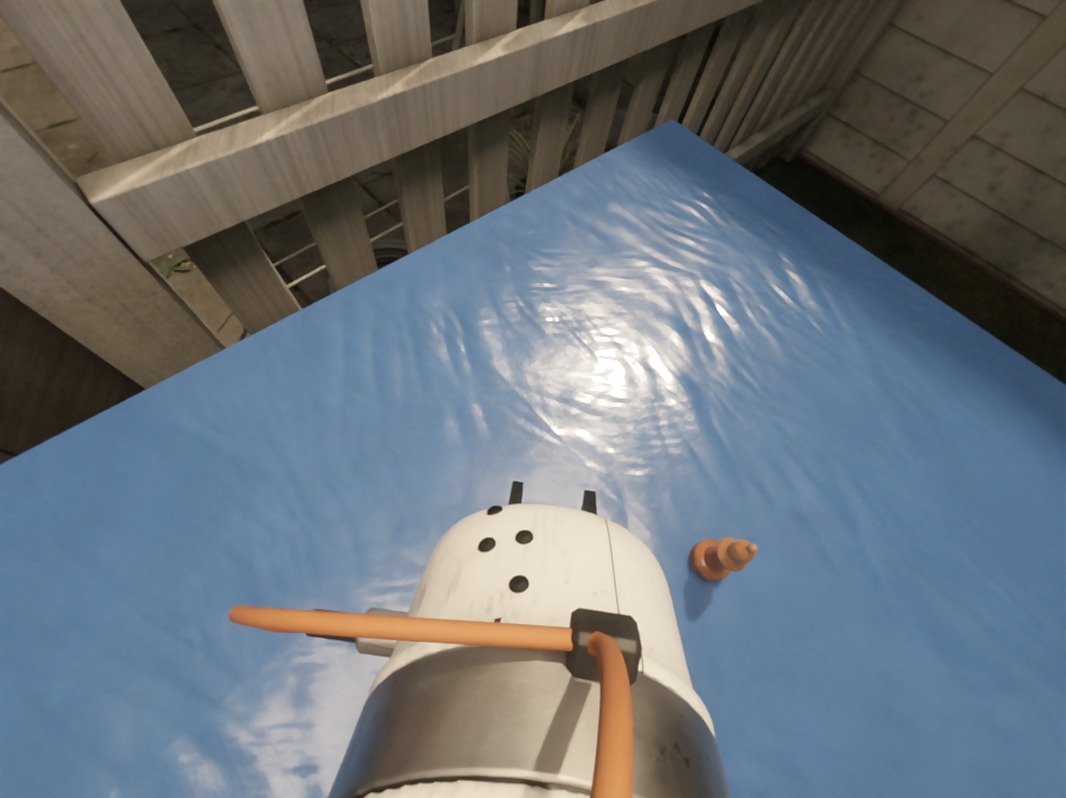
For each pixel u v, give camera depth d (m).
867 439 0.418
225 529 0.324
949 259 1.697
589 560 0.115
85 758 0.258
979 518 0.391
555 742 0.066
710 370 0.436
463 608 0.102
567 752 0.065
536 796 0.060
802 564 0.356
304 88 0.434
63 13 0.300
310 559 0.320
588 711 0.071
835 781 0.291
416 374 0.400
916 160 1.654
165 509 0.326
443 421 0.381
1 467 0.327
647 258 0.500
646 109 0.888
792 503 0.379
